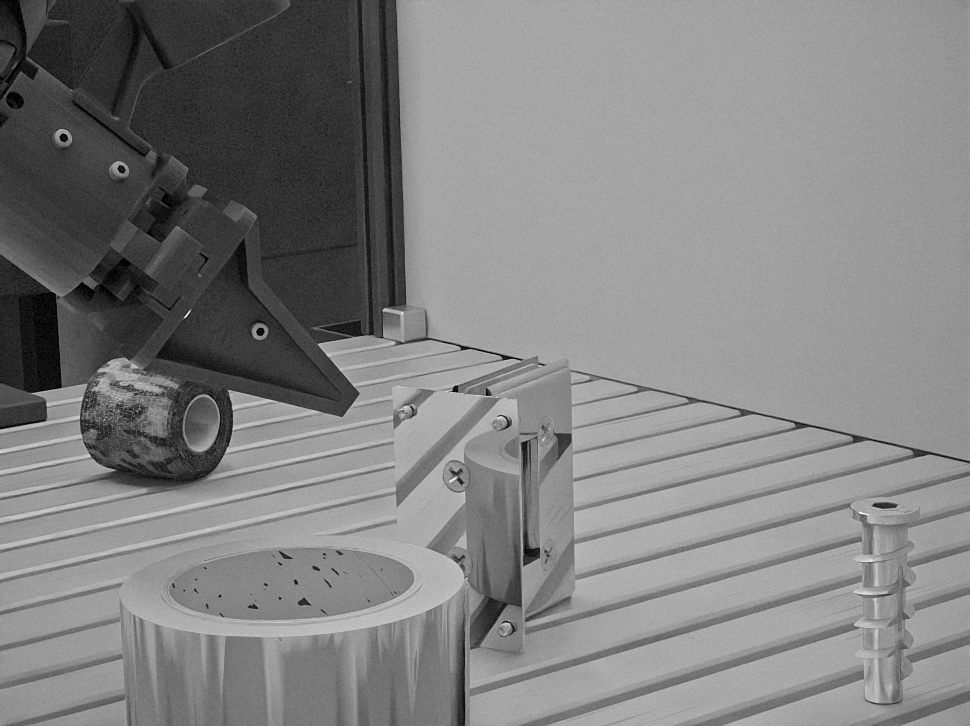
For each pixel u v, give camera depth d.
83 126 0.777
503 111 1.302
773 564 0.944
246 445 1.146
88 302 0.800
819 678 0.804
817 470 1.071
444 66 1.337
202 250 0.760
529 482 0.866
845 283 1.121
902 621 0.774
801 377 1.153
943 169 1.064
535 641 0.849
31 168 0.766
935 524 0.981
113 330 0.832
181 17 0.777
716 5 1.161
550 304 1.294
